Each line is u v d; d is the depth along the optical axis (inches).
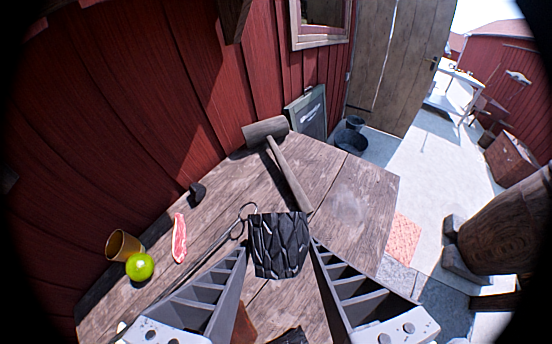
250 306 7.85
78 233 6.38
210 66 13.34
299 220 3.71
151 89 9.73
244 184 16.11
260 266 3.13
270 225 3.38
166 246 11.23
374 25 38.61
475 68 121.95
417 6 24.51
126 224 11.06
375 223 11.13
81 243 6.58
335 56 38.41
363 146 55.20
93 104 6.18
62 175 4.93
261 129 18.44
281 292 8.49
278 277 2.94
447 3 17.04
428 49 31.33
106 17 4.22
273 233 3.30
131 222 11.34
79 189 6.34
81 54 3.98
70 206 5.76
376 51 44.96
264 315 7.35
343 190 14.10
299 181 15.61
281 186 15.41
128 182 10.54
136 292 7.59
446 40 24.89
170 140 13.18
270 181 16.03
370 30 40.81
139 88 8.84
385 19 34.62
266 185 15.70
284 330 6.51
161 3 6.68
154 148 11.76
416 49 34.39
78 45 3.53
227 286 2.13
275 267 3.01
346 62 49.35
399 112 54.26
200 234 12.24
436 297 17.81
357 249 9.93
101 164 7.94
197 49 11.35
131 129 9.34
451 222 27.24
